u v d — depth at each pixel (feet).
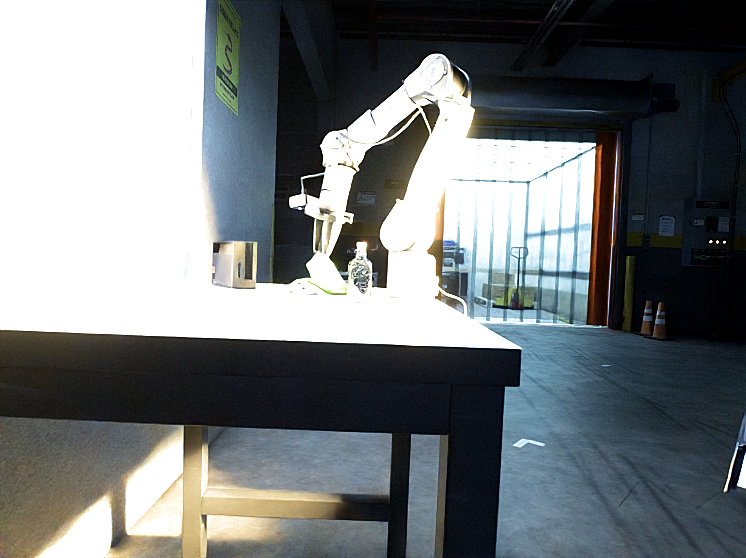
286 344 1.366
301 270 22.600
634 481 6.255
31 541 3.349
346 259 18.409
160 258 3.526
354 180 22.384
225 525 4.900
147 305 2.124
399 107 2.927
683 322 22.286
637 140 22.017
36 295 2.233
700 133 21.646
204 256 6.563
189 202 4.115
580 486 6.070
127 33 2.959
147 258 3.375
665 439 7.865
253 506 4.028
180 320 1.687
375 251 22.487
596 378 12.145
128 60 2.985
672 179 22.048
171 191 3.741
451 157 2.813
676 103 20.878
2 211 1.985
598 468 6.639
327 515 4.033
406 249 2.912
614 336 19.934
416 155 22.236
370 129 3.043
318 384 1.404
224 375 1.370
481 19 17.748
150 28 3.262
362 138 3.092
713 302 20.646
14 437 3.167
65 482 3.720
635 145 22.028
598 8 16.854
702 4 18.578
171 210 3.757
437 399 1.407
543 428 8.236
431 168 2.772
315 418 1.408
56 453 3.604
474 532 1.423
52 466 3.561
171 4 3.544
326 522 5.038
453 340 1.473
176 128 3.777
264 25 9.209
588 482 6.191
